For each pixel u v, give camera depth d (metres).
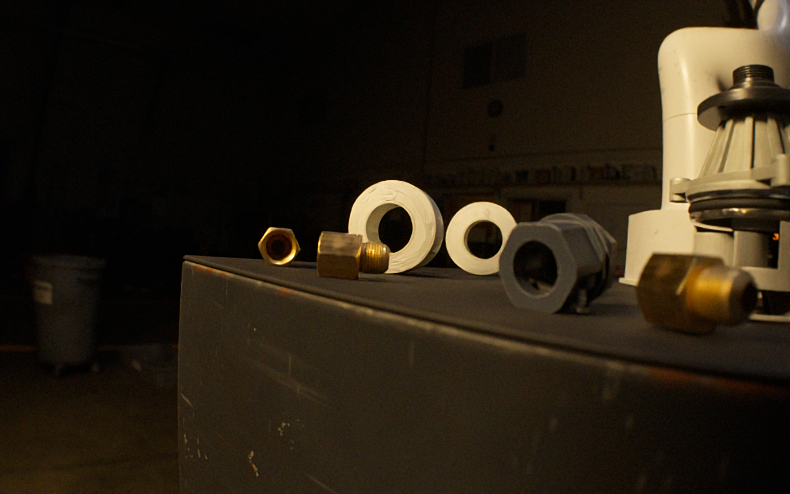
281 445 0.208
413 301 0.176
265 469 0.217
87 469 1.442
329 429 0.183
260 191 14.636
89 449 1.597
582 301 0.171
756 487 0.077
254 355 0.230
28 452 1.419
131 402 2.201
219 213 14.034
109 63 11.163
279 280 0.218
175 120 12.804
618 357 0.107
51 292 2.225
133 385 2.457
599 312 0.182
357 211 0.344
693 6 5.644
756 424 0.080
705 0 5.497
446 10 9.405
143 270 8.639
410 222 9.274
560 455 0.114
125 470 1.515
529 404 0.123
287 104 14.033
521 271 0.188
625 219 6.416
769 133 0.173
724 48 0.365
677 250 0.370
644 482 0.097
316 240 11.242
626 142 6.463
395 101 10.355
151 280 7.351
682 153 0.391
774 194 0.160
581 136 7.031
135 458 1.628
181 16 11.468
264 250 0.298
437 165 9.235
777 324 0.159
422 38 9.880
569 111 7.209
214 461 0.262
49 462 1.403
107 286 6.005
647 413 0.099
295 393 0.202
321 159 12.321
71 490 1.273
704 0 5.509
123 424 1.916
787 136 0.171
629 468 0.100
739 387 0.085
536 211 7.626
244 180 14.547
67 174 10.497
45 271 2.215
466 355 0.140
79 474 1.390
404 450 0.154
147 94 12.093
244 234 13.669
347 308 0.181
